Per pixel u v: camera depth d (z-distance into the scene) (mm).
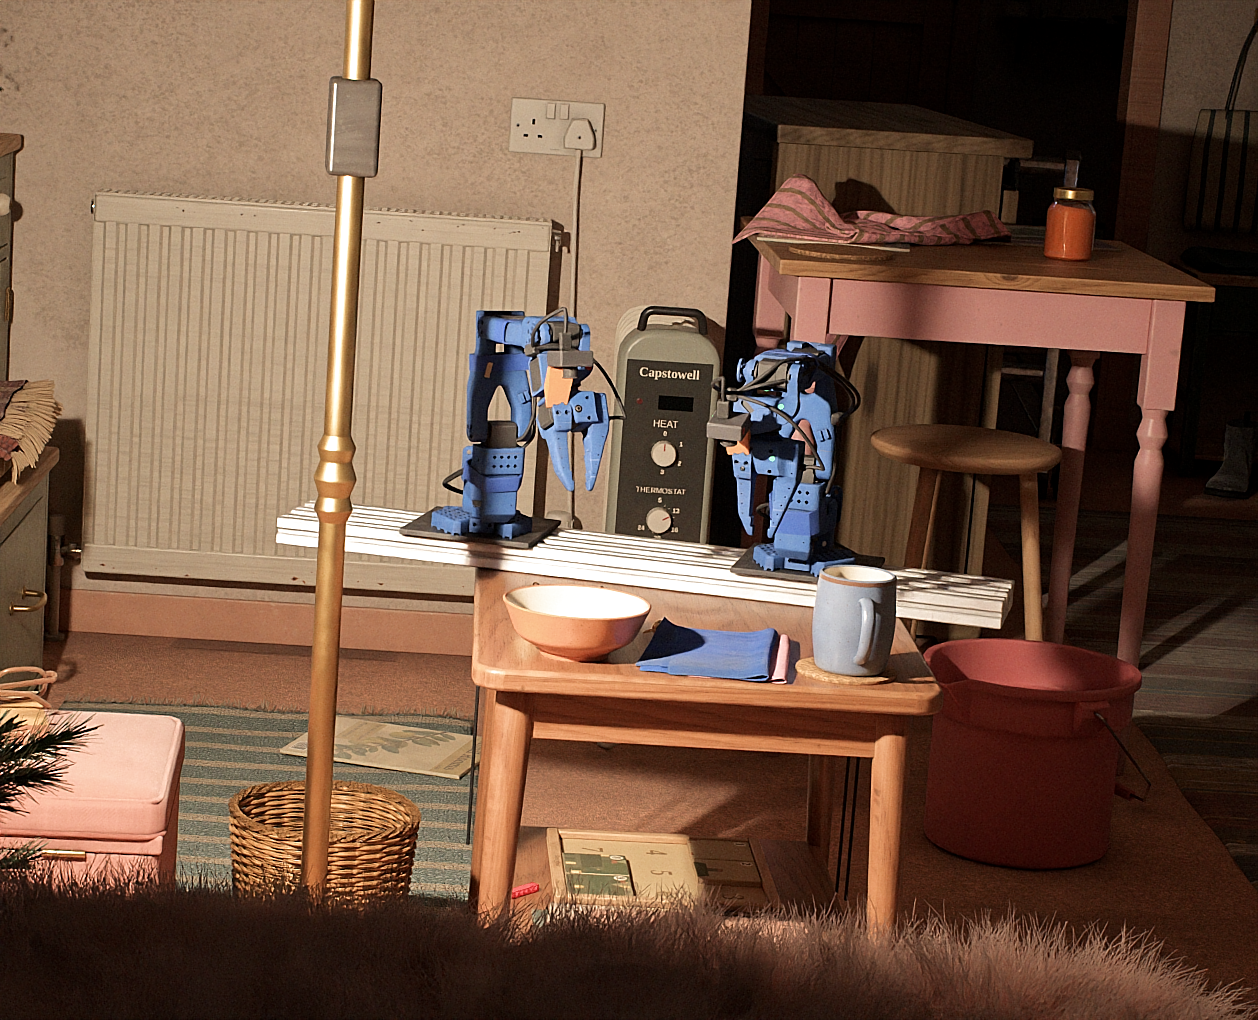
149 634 5003
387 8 4816
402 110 4849
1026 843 4056
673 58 4842
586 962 1513
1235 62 7442
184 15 4810
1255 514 6867
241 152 4856
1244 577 6120
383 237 4788
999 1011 1503
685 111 4860
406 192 4876
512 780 2895
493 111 4853
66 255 4883
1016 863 4063
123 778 2948
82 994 1439
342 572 2967
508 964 1485
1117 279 4397
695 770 4440
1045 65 10212
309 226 4782
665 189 4885
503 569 3271
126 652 4890
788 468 2979
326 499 2942
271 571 4893
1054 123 10252
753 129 5335
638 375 4446
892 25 10195
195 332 4813
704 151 4874
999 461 4575
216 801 4095
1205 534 6556
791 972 1525
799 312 4393
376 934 1532
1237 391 7610
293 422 4846
